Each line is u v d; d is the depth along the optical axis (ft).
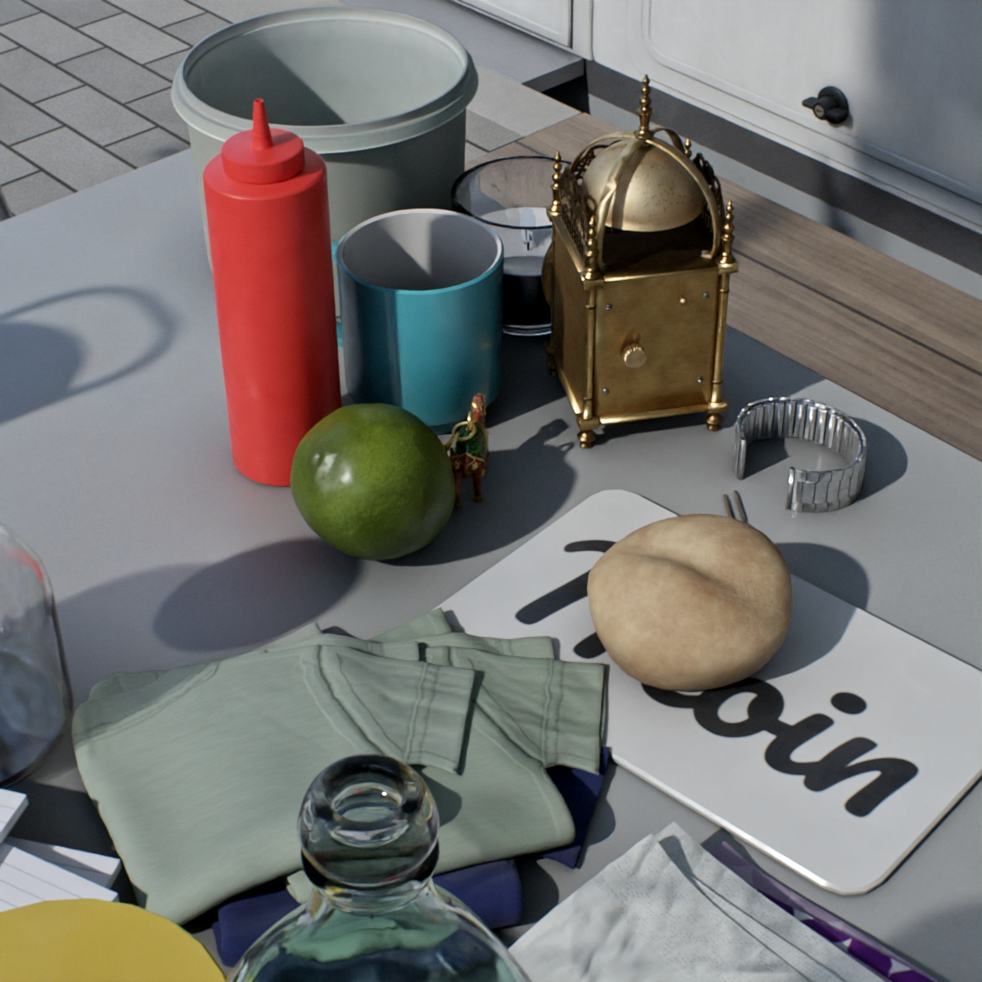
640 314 2.949
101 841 2.392
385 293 2.912
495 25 10.062
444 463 2.762
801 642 2.668
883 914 2.287
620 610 2.555
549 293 3.160
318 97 3.647
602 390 3.019
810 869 2.330
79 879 2.229
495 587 2.770
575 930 2.190
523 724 2.504
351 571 2.823
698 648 2.515
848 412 3.144
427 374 2.992
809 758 2.484
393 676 2.539
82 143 8.997
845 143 8.567
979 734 2.516
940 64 7.982
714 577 2.566
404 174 3.257
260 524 2.915
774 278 7.938
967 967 2.219
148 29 10.072
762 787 2.443
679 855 2.293
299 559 2.846
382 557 2.770
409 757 2.408
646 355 2.967
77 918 1.902
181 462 3.046
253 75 3.565
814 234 8.236
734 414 3.142
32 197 8.568
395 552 2.758
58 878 2.230
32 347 3.324
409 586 2.794
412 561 2.840
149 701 2.535
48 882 2.225
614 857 2.367
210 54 3.455
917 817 2.397
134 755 2.448
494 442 3.083
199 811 2.339
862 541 2.870
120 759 2.446
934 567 2.818
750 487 2.981
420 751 2.423
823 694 2.582
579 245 2.931
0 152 8.934
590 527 2.882
